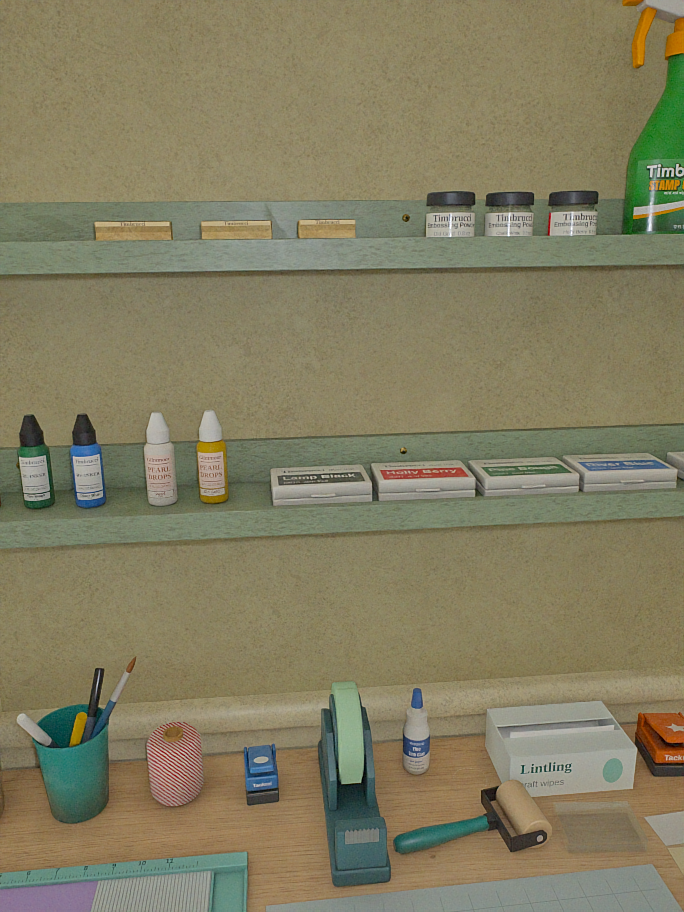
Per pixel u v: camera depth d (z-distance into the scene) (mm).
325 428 801
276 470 759
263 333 768
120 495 755
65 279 735
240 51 698
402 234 743
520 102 734
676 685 901
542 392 814
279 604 849
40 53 682
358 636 870
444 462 780
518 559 864
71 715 789
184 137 712
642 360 816
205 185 725
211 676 864
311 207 728
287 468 766
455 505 702
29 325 743
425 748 807
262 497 744
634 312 801
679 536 878
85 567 815
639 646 912
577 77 733
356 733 728
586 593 885
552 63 727
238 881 677
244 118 713
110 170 713
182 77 698
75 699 855
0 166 703
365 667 882
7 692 844
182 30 688
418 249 637
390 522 700
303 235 659
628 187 701
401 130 730
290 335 771
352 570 847
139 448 773
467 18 709
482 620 881
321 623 861
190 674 861
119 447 771
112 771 829
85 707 789
